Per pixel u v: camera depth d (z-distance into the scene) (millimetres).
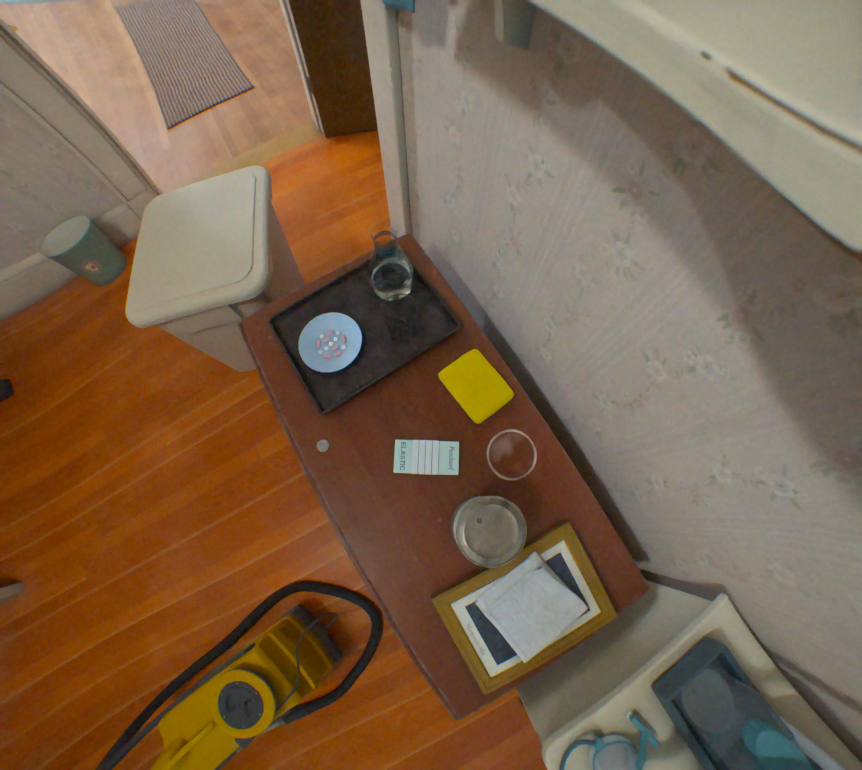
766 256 257
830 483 287
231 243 815
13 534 1082
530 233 592
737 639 455
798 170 92
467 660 559
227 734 649
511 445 702
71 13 2177
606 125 338
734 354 342
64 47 2055
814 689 442
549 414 915
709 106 103
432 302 789
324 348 750
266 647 747
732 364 351
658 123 283
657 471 590
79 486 1141
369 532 655
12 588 1002
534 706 547
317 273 1398
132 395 1253
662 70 109
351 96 1438
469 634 578
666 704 406
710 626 463
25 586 1029
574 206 463
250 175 886
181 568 1067
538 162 474
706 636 459
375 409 725
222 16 2186
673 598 602
